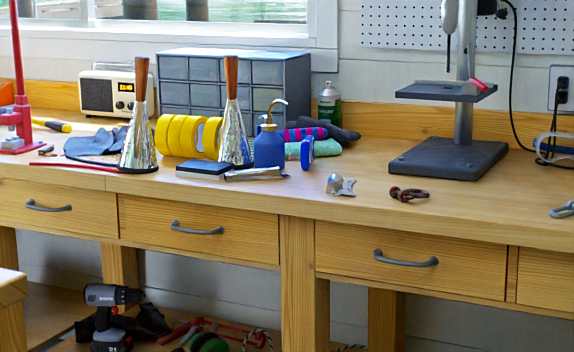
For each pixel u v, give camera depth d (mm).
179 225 2135
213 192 2018
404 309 2632
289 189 1988
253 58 2466
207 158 2302
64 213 2297
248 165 2189
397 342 2602
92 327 2735
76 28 3036
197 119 2263
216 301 2971
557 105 2203
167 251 2176
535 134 2331
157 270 3056
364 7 2464
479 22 2328
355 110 2551
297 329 2048
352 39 2528
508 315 2507
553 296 1751
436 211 1804
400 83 2493
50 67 3063
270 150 2138
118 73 2812
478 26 2332
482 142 2306
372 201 1883
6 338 972
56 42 3010
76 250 3208
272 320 2884
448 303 2584
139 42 2853
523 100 2347
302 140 2340
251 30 2736
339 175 2011
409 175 2097
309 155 2148
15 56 2398
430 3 2376
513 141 2362
